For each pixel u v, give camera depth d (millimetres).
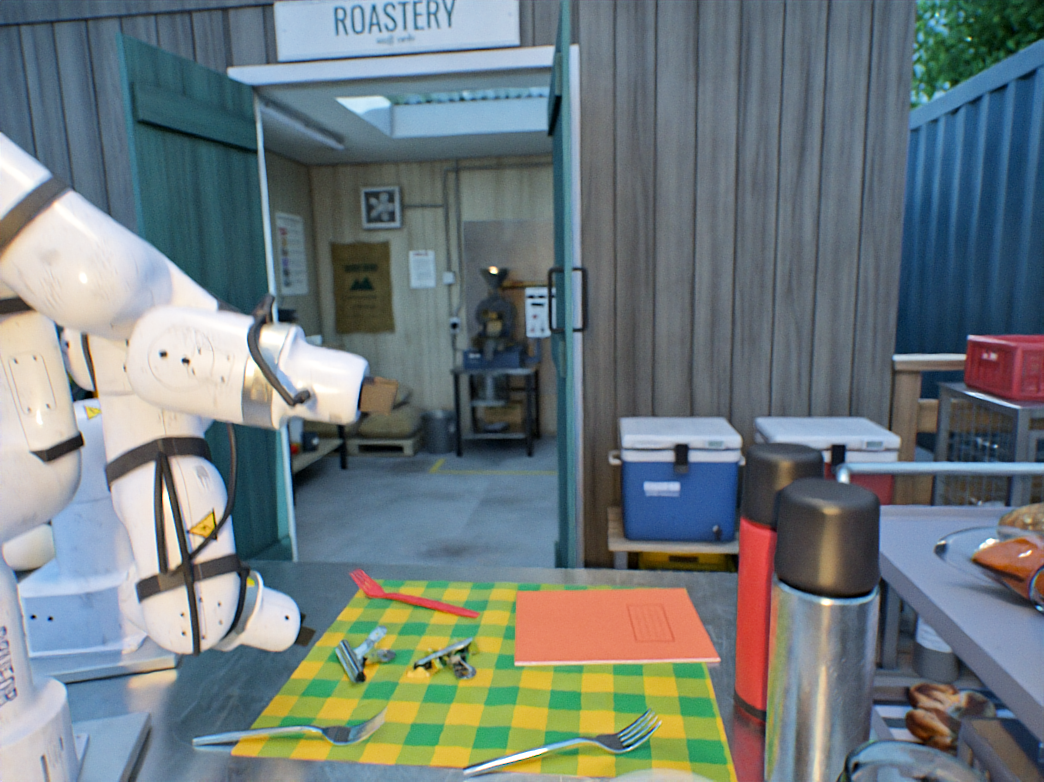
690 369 2559
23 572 1056
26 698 548
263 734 644
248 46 2551
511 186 5526
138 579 601
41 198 449
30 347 594
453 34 2445
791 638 511
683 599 902
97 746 623
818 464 614
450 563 3185
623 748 620
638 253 2510
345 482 4550
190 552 560
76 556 786
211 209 2379
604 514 2694
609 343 2579
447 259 5661
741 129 2398
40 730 534
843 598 491
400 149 5142
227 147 2446
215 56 2572
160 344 459
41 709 555
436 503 4065
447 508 3969
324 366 483
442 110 4619
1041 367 2010
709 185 2442
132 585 601
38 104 2685
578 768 600
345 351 5927
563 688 719
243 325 480
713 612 876
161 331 461
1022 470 1228
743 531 649
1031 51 3755
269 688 733
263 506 2688
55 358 608
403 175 5613
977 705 1137
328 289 5851
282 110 3847
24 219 441
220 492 591
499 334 5071
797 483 529
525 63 2444
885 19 2287
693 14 2354
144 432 582
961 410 2502
